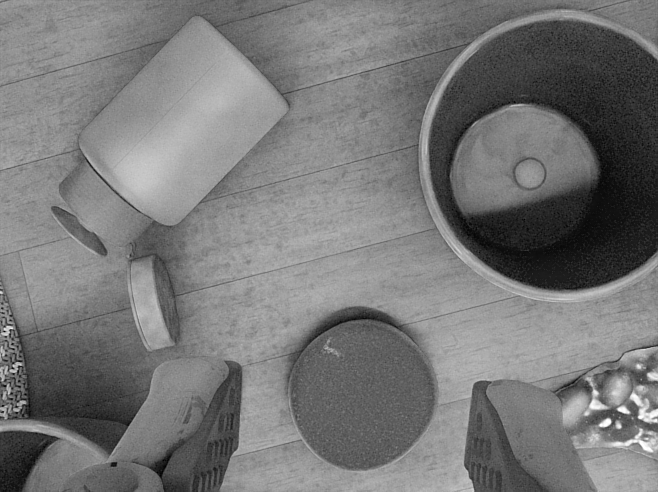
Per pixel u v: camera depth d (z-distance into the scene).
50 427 0.325
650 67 0.322
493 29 0.319
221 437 0.125
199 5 0.425
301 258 0.417
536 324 0.409
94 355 0.422
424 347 0.412
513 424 0.121
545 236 0.403
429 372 0.393
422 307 0.413
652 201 0.343
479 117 0.405
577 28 0.324
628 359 0.404
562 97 0.390
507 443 0.117
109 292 0.423
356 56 0.419
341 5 0.420
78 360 0.423
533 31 0.326
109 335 0.422
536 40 0.334
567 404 0.396
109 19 0.428
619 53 0.329
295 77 0.421
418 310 0.413
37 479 0.413
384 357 0.393
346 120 0.418
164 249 0.422
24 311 0.425
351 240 0.416
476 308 0.411
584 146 0.403
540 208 0.403
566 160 0.403
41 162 0.427
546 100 0.399
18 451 0.391
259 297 0.418
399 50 0.418
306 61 0.420
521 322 0.410
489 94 0.384
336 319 0.415
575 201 0.402
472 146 0.406
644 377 0.401
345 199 0.417
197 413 0.118
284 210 0.419
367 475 0.412
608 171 0.394
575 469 0.112
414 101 0.416
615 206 0.380
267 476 0.415
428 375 0.392
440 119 0.333
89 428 0.345
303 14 0.421
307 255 0.417
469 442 0.137
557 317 0.409
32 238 0.426
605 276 0.322
